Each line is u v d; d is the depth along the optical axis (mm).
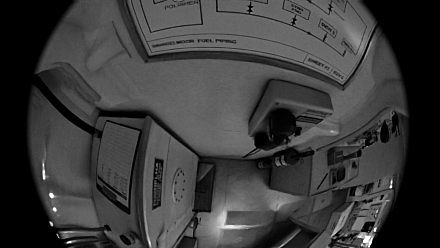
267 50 166
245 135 624
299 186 817
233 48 174
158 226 391
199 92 314
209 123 513
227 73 241
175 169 658
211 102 357
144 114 476
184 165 831
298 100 218
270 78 237
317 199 1375
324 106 215
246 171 1591
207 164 1592
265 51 169
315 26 87
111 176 345
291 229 1263
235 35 149
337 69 141
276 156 985
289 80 229
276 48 157
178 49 179
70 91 187
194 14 116
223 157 1562
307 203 1381
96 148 381
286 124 226
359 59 66
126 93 304
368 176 350
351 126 275
